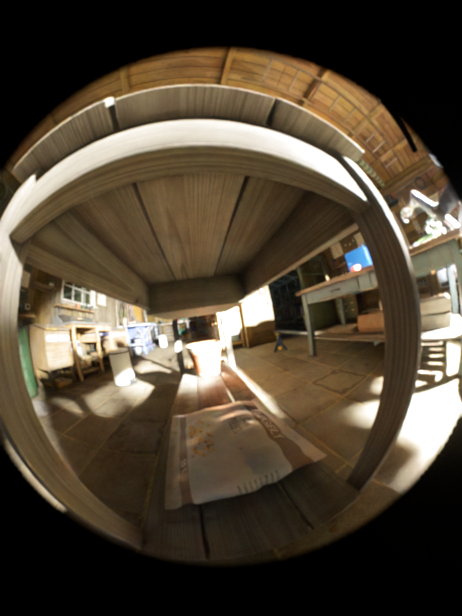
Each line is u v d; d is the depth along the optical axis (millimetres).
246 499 104
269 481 123
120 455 348
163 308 529
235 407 360
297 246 242
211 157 55
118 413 742
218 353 915
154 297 528
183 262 404
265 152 52
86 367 1541
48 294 1199
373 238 91
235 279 587
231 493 104
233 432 250
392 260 75
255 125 63
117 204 145
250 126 60
